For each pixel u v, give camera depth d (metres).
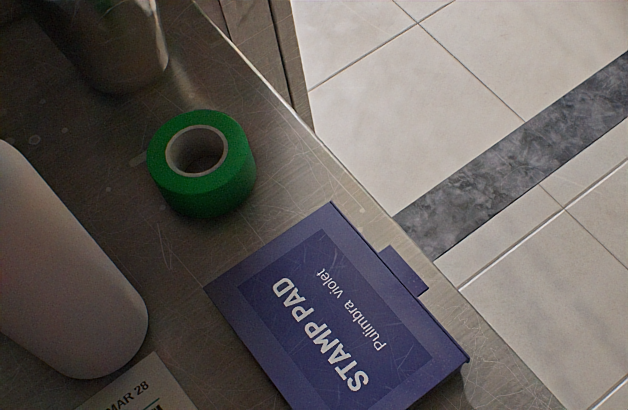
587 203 1.391
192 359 0.351
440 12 1.616
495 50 1.564
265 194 0.392
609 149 1.445
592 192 1.402
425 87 1.524
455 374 0.342
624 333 1.274
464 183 1.415
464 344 0.352
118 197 0.393
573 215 1.380
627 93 1.504
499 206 1.390
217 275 0.371
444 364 0.330
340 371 0.330
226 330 0.357
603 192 1.402
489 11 1.614
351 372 0.329
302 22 1.611
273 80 0.673
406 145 1.459
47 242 0.258
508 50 1.564
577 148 1.446
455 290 0.365
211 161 0.402
